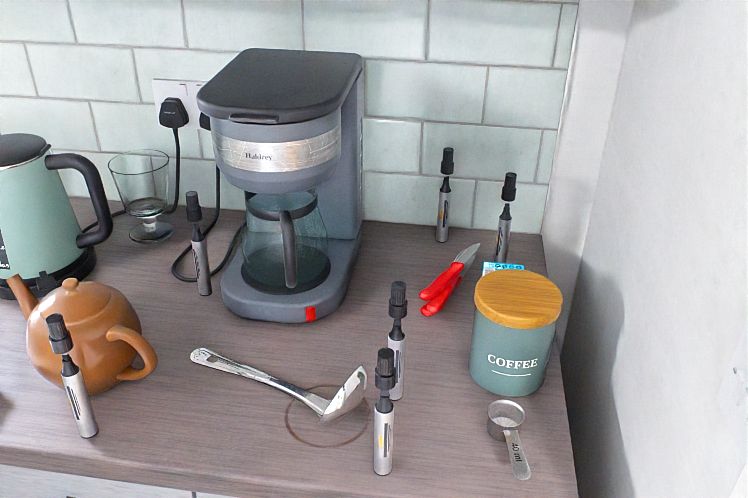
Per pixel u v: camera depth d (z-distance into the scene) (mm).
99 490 836
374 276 1099
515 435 775
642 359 813
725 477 553
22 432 804
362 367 801
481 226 1227
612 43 1033
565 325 1327
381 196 1223
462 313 1018
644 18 933
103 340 812
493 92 1093
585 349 1139
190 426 818
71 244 1056
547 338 828
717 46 652
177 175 1225
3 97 1223
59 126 1239
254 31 1093
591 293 1130
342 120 1000
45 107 1221
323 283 1007
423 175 1191
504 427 787
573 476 761
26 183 970
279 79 905
